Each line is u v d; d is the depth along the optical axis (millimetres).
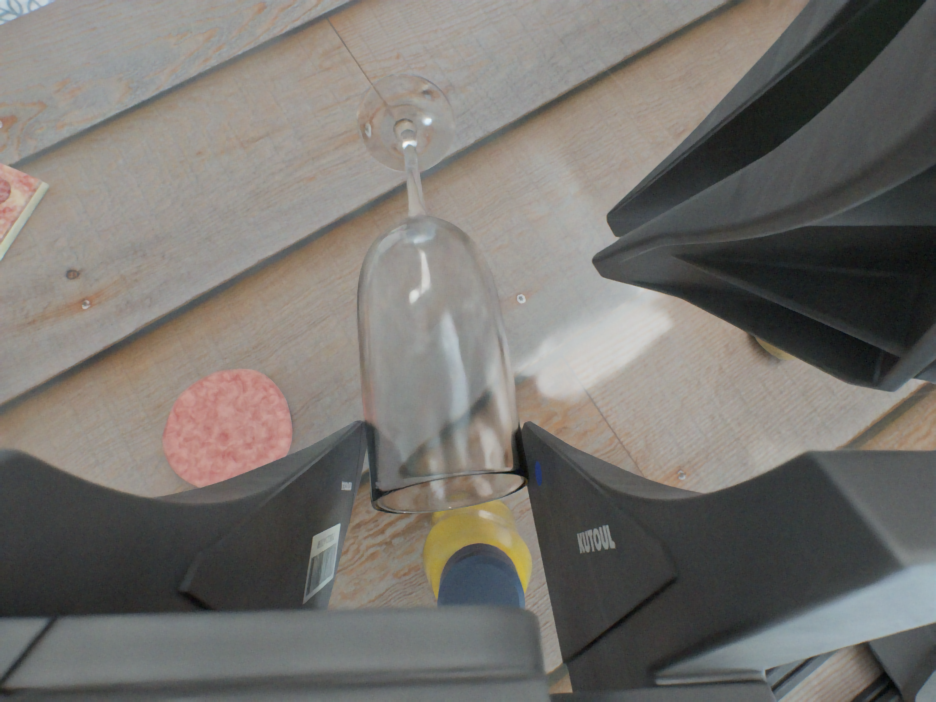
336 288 380
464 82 422
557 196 405
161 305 371
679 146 100
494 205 401
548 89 424
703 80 434
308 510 90
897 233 67
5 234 366
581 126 419
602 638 81
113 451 349
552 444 112
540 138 415
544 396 372
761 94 77
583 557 88
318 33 424
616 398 374
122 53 411
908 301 75
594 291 390
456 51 427
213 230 385
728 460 369
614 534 73
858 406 383
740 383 382
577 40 436
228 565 59
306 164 399
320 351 370
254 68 414
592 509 82
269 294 377
